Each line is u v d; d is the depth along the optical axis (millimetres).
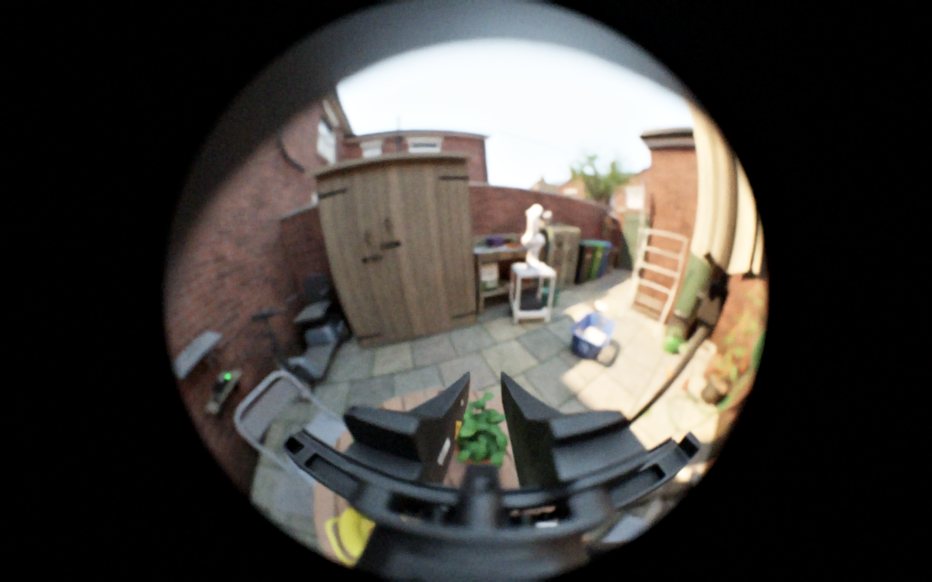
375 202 1255
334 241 1233
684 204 800
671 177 825
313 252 1651
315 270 1736
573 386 1078
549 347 1562
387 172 1186
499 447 215
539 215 1645
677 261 1104
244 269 746
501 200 2316
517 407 64
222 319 450
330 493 141
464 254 1742
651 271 1523
